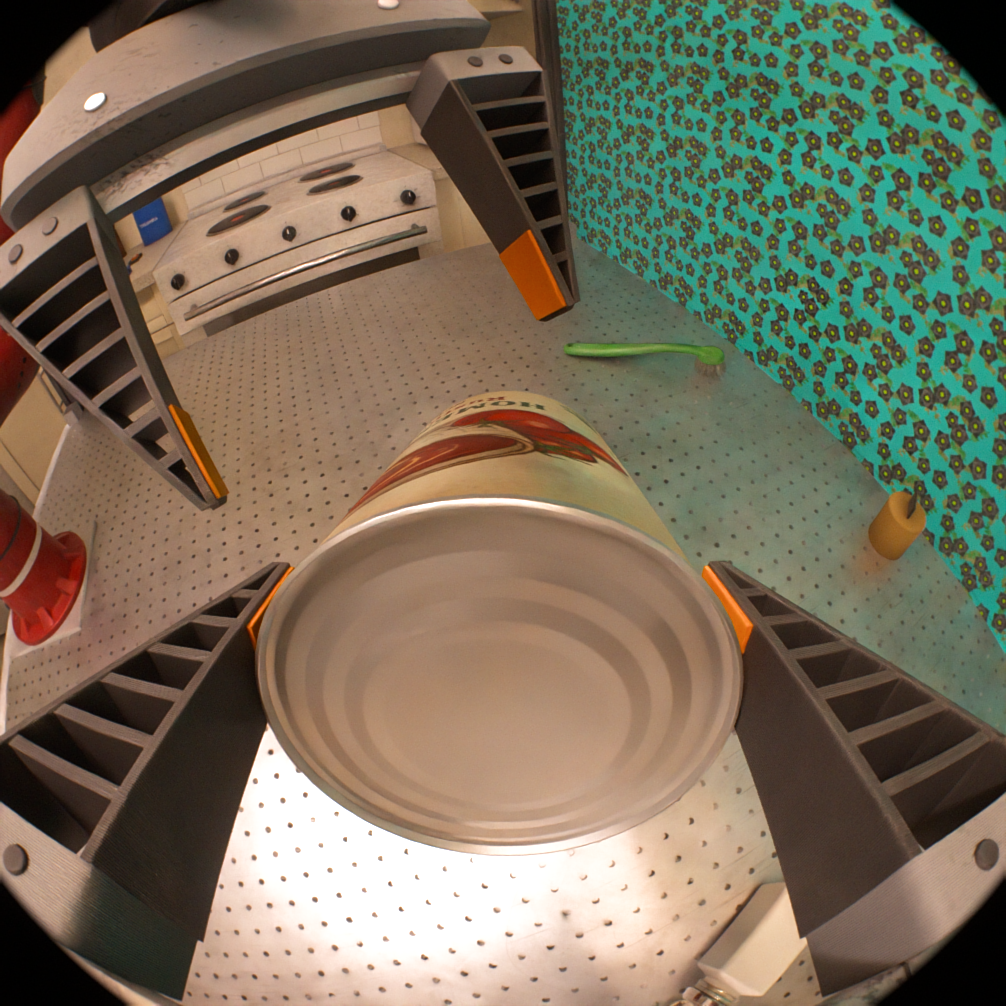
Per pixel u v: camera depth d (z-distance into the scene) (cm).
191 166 9.1
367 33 7.6
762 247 57.0
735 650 6.5
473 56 9.3
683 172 63.7
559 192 11.1
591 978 24.0
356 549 6.4
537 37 69.1
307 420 68.9
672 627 6.7
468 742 7.5
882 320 43.1
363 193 101.4
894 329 41.8
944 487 41.4
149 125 6.4
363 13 7.3
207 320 105.9
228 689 6.3
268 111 8.3
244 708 6.7
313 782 7.8
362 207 104.1
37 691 40.9
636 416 63.3
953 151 22.0
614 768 7.7
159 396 7.8
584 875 31.5
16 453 102.0
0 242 25.7
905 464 47.0
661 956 24.5
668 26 45.3
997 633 34.8
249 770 6.5
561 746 7.5
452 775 7.9
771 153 46.0
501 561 6.4
